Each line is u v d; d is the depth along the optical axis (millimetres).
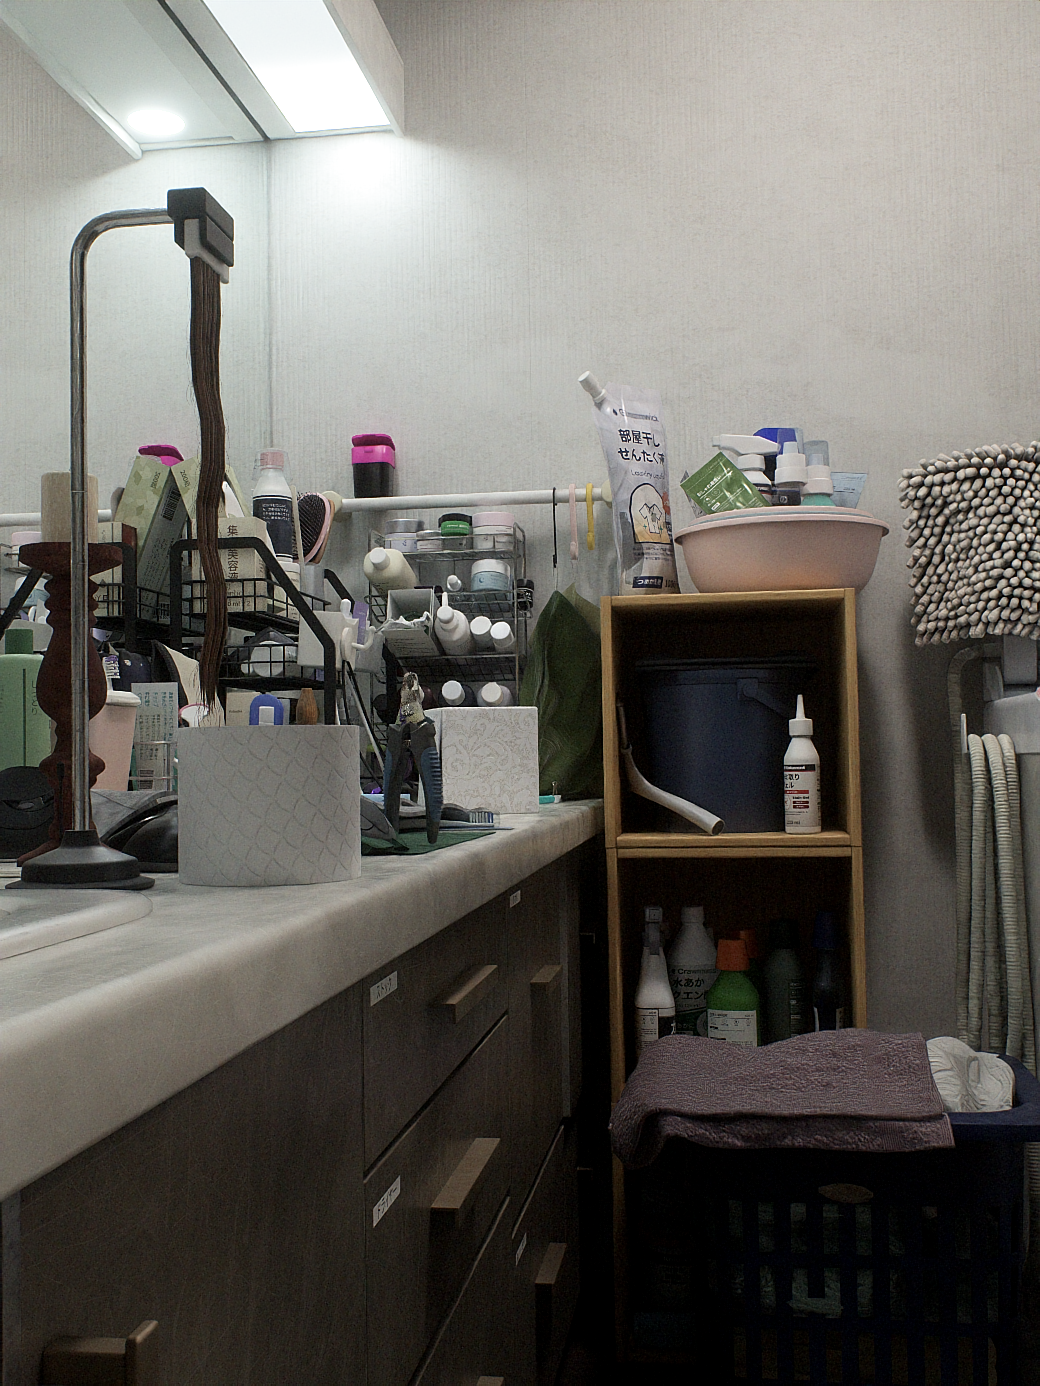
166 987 525
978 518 2148
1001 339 2331
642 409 2206
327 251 2505
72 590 861
